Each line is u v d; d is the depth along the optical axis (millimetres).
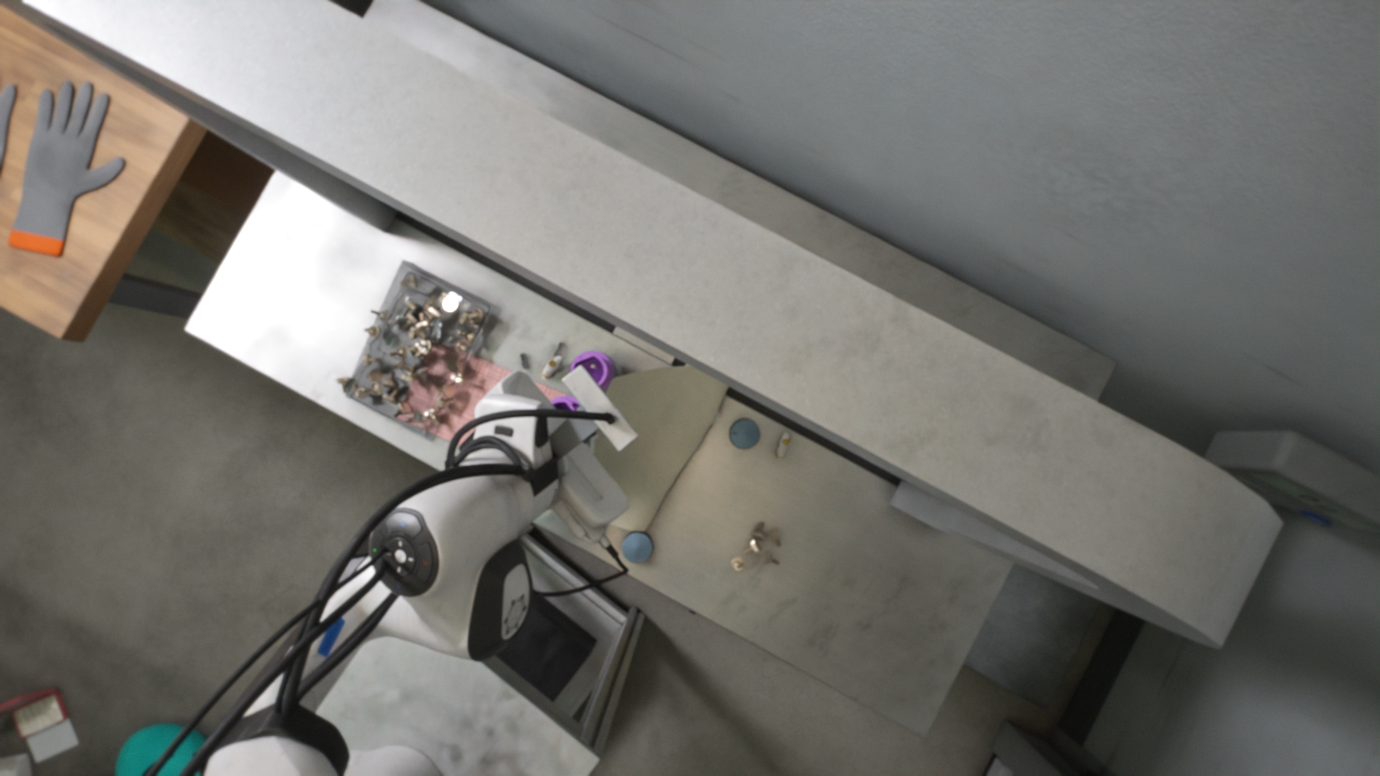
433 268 1074
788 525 1040
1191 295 874
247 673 1840
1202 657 1474
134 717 1840
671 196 384
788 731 1800
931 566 1031
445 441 1058
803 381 377
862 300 379
